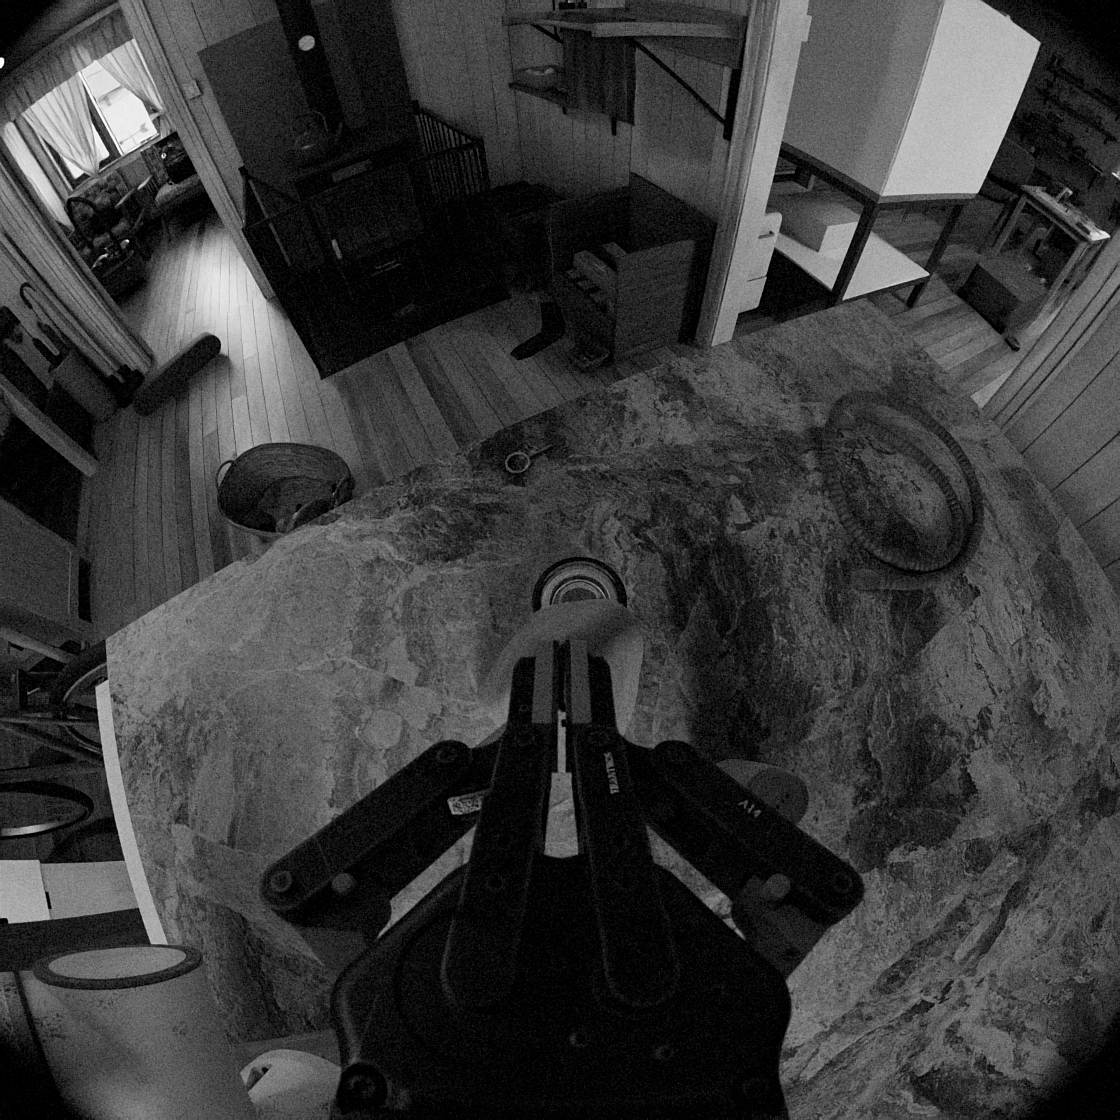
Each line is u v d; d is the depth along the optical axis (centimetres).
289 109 140.9
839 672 37.6
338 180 141.8
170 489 163.7
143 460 172.9
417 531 45.7
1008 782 31.0
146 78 194.6
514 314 190.5
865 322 57.0
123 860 101.8
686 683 38.3
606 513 45.4
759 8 66.3
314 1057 23.5
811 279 198.7
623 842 8.5
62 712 58.7
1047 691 34.0
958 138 96.4
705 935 7.0
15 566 106.6
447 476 48.2
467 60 158.8
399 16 127.0
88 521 161.2
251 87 123.3
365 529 46.1
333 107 132.8
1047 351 61.6
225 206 163.1
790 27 68.5
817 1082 21.7
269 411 176.6
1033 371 66.8
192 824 33.8
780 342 55.0
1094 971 19.0
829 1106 20.2
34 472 171.9
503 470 48.1
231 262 245.4
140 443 178.1
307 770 36.3
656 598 41.6
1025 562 40.3
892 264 171.1
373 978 6.2
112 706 38.7
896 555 40.4
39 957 38.6
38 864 65.3
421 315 194.2
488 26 146.3
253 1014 25.9
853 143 107.9
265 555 45.5
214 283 235.4
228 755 36.8
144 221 282.6
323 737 37.5
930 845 30.0
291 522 137.7
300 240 198.3
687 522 44.6
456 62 157.7
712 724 36.7
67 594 130.9
